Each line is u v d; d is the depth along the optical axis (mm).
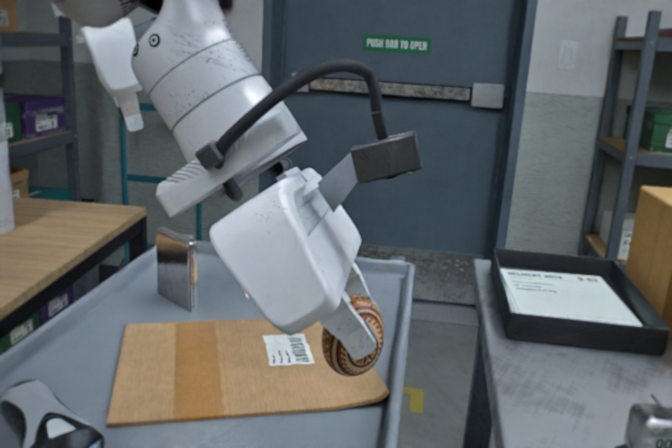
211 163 343
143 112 2833
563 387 643
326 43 2838
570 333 728
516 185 2673
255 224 336
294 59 2879
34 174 2966
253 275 336
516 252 963
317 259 336
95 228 1036
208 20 392
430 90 2766
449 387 2348
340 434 597
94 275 2962
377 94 400
